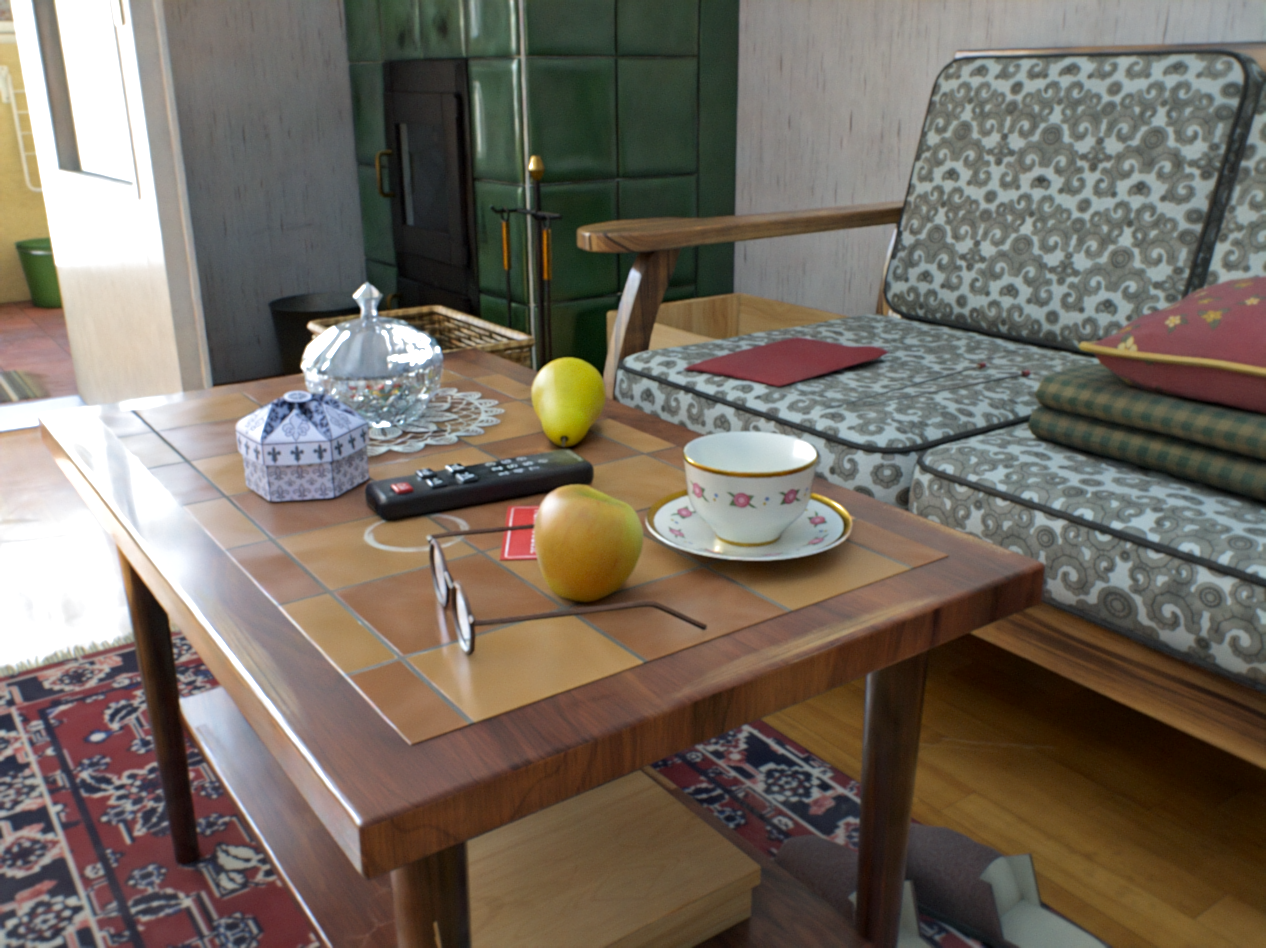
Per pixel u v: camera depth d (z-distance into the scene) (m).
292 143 2.972
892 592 0.711
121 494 0.892
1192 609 1.026
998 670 1.642
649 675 0.615
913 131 2.221
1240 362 1.097
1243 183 1.524
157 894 1.195
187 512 0.854
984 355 1.711
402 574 0.741
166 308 2.074
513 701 0.589
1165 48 1.715
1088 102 1.706
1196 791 1.361
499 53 2.333
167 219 2.011
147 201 2.032
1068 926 1.115
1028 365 1.641
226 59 2.827
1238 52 1.629
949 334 1.829
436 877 0.588
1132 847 1.264
